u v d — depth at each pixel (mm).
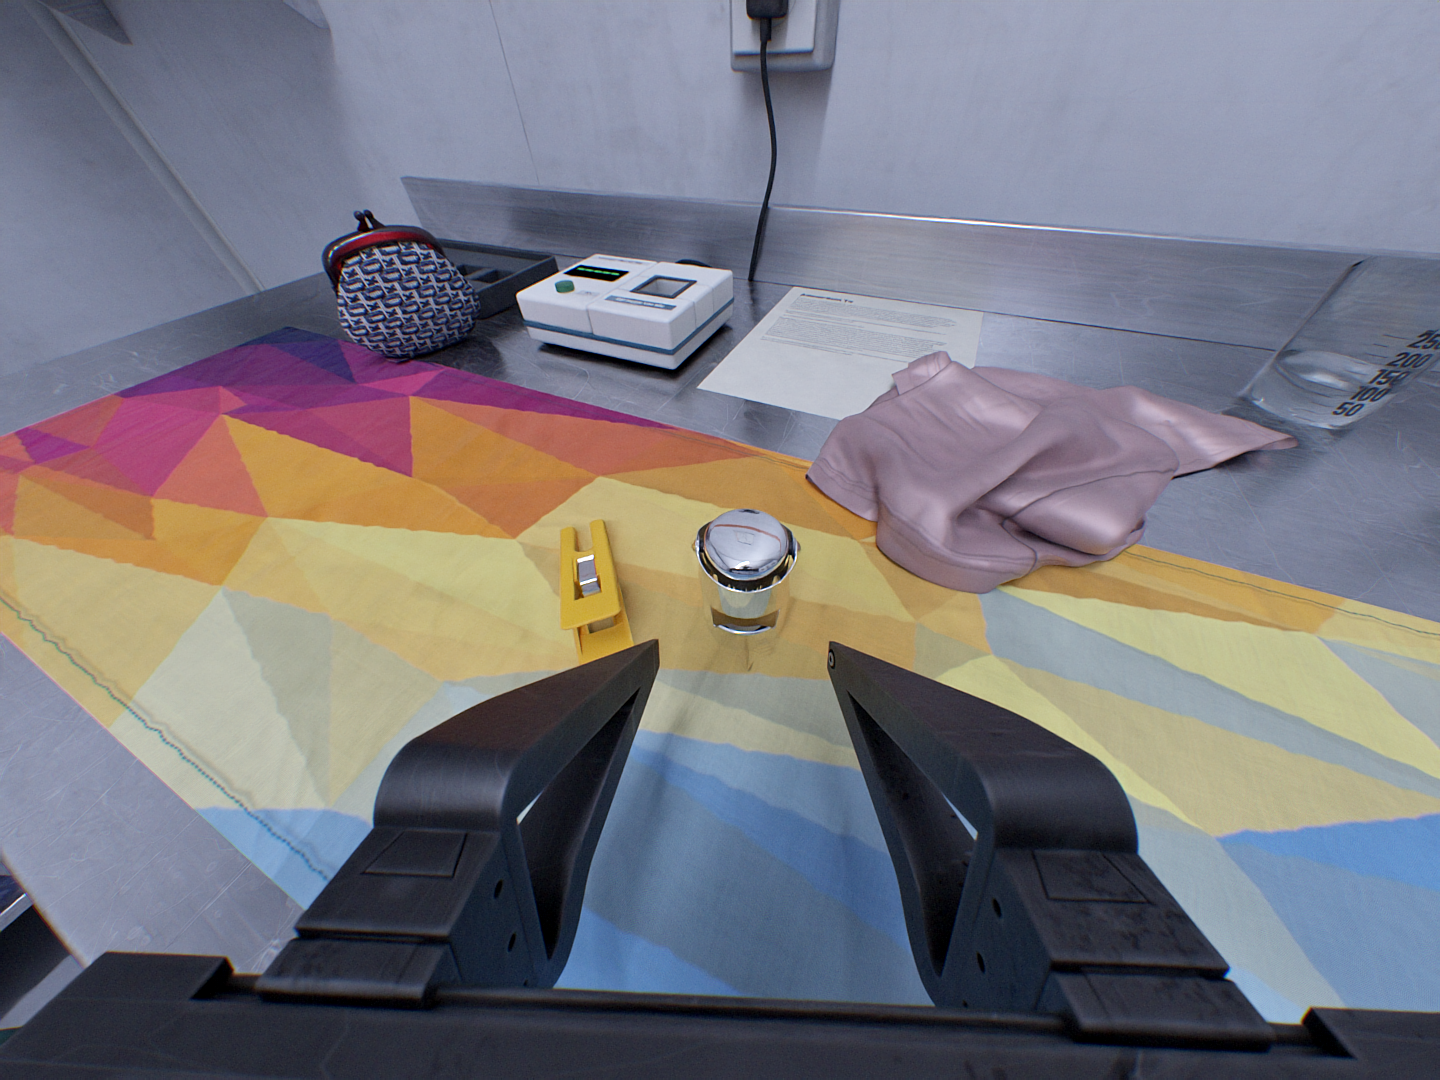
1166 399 326
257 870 161
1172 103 386
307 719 197
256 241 1104
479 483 304
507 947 65
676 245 572
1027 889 56
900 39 428
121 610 240
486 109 642
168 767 185
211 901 156
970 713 82
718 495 290
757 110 511
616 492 294
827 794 172
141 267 1059
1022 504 243
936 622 222
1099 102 403
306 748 189
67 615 239
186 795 178
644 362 405
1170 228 437
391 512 287
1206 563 242
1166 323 421
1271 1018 130
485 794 64
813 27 409
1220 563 243
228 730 195
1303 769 173
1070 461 271
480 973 59
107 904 156
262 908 154
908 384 354
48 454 342
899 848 91
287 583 250
